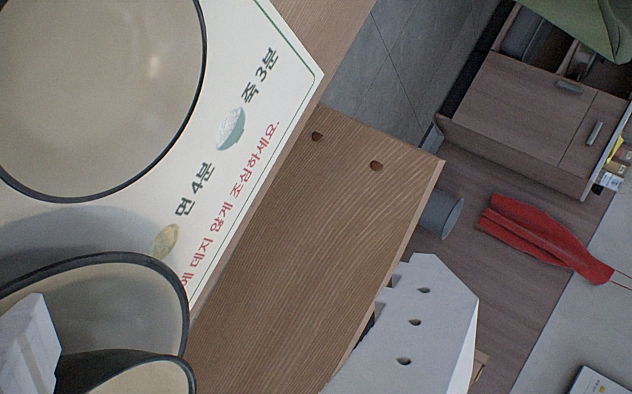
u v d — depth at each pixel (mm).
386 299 97
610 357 2890
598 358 2906
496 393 3015
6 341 93
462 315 92
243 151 304
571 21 1997
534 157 2834
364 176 423
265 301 446
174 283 262
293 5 284
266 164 331
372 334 87
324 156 437
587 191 2884
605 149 2751
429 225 3107
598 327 2940
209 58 248
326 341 423
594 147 2750
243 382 437
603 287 2978
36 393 99
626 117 2719
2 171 161
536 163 2902
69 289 220
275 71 296
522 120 2891
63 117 189
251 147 309
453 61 2926
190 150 266
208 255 322
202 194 290
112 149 206
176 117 216
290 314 437
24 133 177
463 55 3024
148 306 267
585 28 1978
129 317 265
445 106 3101
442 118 3048
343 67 1936
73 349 249
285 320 438
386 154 414
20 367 94
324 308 430
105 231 242
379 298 97
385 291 99
